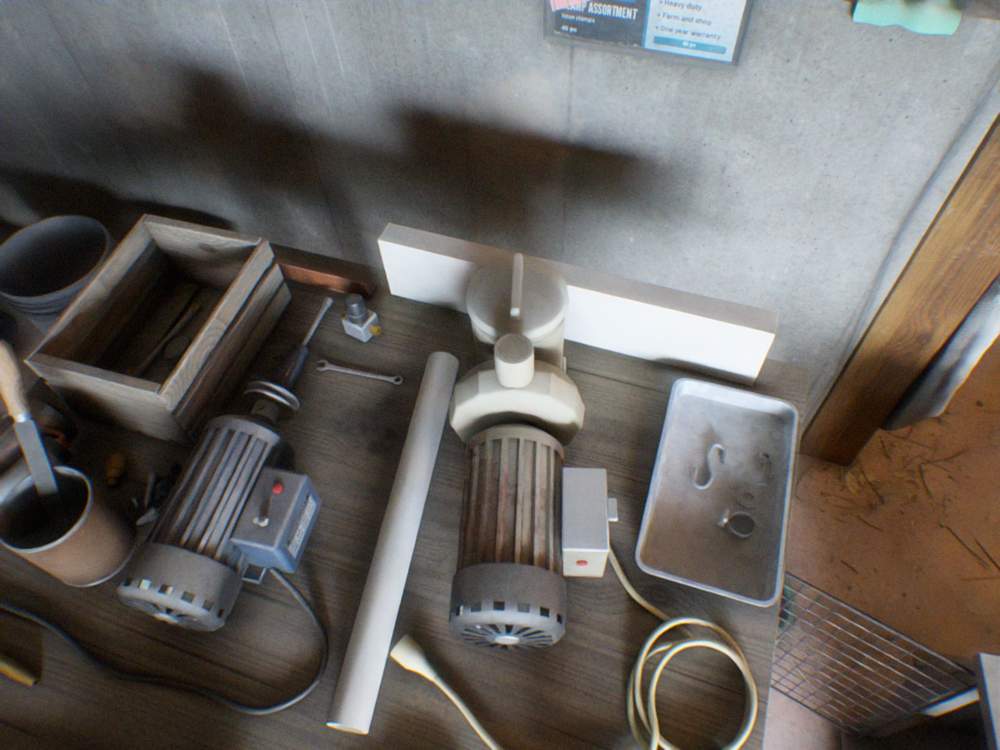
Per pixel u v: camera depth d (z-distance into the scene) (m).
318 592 0.941
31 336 2.251
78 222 2.028
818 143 1.198
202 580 0.831
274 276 1.154
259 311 1.134
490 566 0.801
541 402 0.903
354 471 1.040
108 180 2.089
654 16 1.127
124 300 1.144
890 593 1.674
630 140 1.326
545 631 0.791
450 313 1.200
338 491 1.023
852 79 1.098
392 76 1.413
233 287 1.056
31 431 0.893
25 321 2.288
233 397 1.122
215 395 1.069
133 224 2.234
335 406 1.106
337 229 1.868
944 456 1.864
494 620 0.774
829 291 1.433
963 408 1.941
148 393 0.956
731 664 0.866
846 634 1.628
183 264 1.211
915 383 1.606
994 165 1.120
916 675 1.285
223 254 1.151
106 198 2.172
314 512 0.952
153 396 0.959
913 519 1.772
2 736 0.863
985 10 0.983
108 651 0.913
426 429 1.021
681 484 0.998
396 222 1.758
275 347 1.177
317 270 1.266
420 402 1.052
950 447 1.878
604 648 0.884
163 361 1.161
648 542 0.952
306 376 1.141
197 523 0.860
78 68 1.747
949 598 1.662
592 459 1.032
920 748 1.490
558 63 1.257
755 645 0.877
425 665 0.867
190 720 0.862
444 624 0.910
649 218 1.455
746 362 1.051
